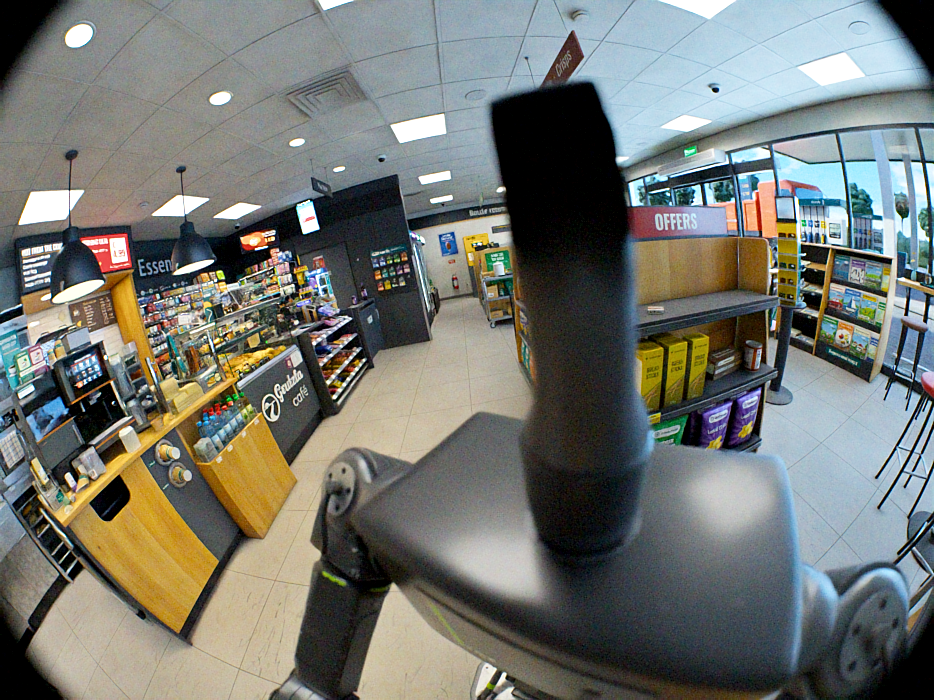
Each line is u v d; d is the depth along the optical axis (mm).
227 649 645
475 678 555
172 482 1003
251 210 3635
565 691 115
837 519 573
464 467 215
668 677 52
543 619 96
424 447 2284
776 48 606
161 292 2867
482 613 110
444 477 208
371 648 817
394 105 2096
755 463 133
